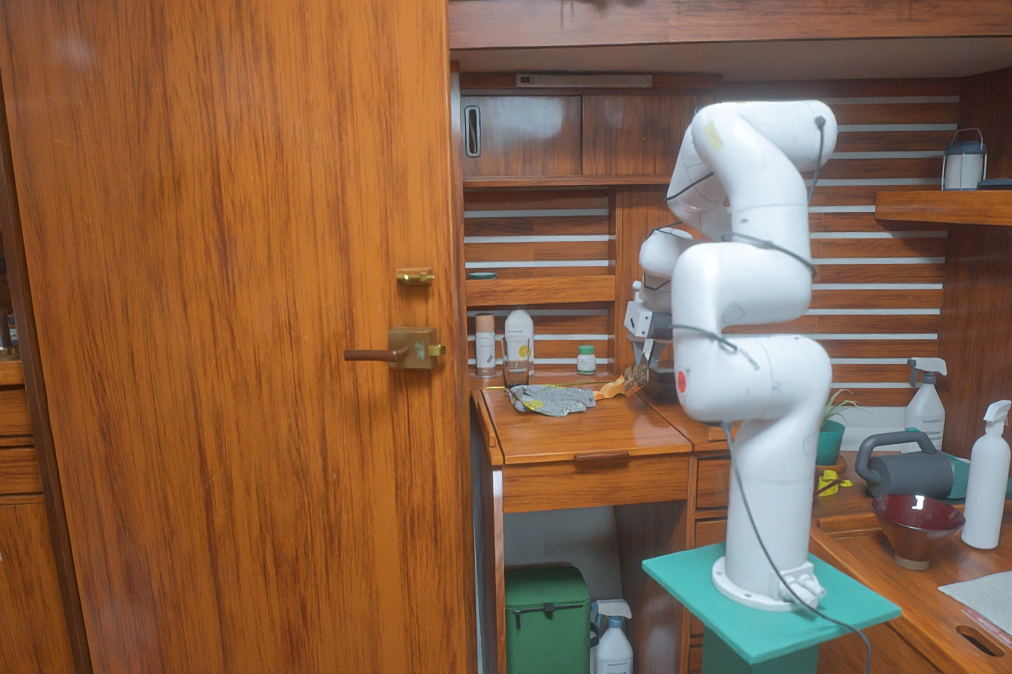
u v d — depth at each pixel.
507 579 1.572
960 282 1.663
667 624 1.443
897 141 1.661
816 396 0.770
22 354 1.294
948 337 1.710
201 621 1.323
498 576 1.285
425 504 1.145
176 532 1.295
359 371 1.128
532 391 1.495
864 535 1.342
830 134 0.828
